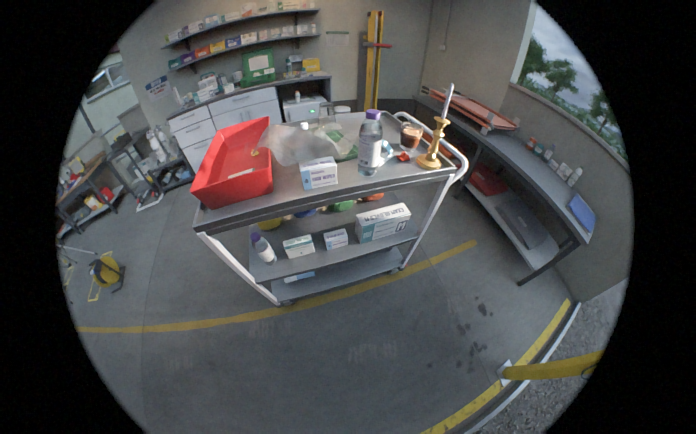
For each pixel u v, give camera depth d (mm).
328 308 1087
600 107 7233
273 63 1566
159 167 1525
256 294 1124
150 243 1328
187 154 1587
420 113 2685
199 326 938
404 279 1203
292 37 1402
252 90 1407
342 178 515
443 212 1584
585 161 707
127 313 858
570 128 753
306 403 724
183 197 1744
